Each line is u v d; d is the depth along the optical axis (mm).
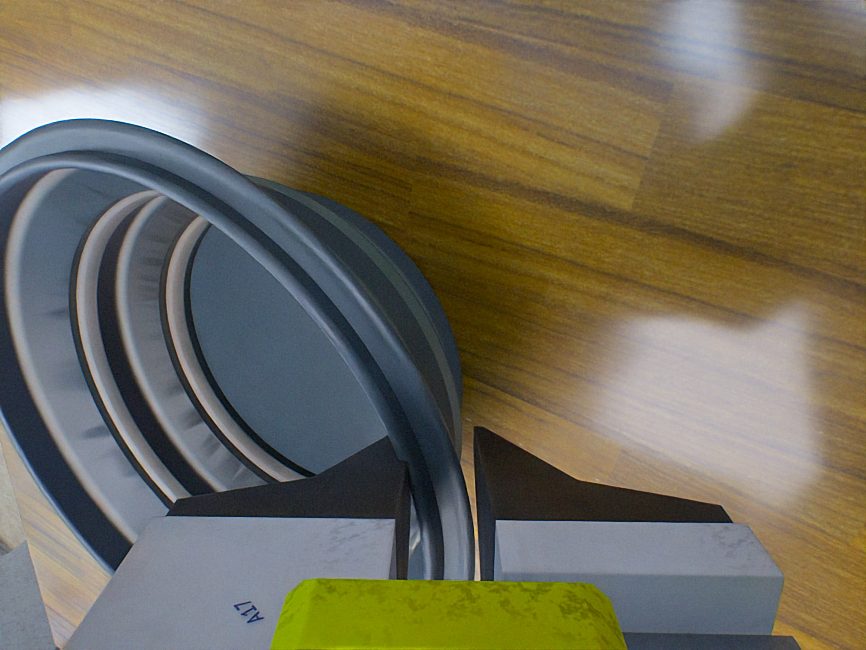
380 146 182
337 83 181
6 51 243
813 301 145
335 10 172
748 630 88
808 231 140
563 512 102
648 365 171
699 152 144
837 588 172
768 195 141
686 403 170
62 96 239
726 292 154
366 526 95
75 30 221
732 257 150
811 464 161
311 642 60
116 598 82
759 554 88
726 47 133
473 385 202
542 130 159
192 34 198
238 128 205
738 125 138
